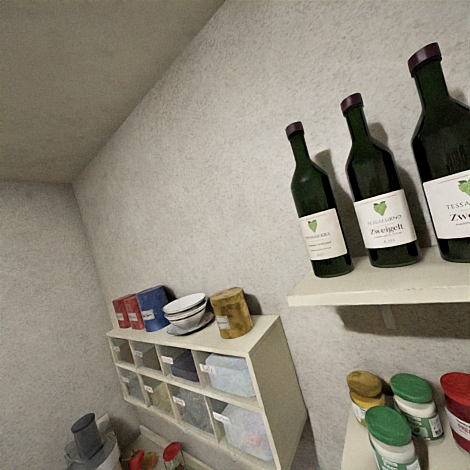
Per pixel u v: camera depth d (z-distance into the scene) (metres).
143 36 0.594
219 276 0.743
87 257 1.326
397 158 0.415
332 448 0.601
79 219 1.336
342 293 0.303
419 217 0.410
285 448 0.506
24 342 1.036
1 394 0.947
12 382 0.979
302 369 0.614
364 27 0.410
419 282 0.267
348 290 0.304
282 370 0.570
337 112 0.459
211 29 0.600
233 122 0.609
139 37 0.593
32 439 0.989
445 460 0.349
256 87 0.553
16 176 1.101
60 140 0.922
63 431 1.076
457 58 0.350
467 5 0.335
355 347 0.519
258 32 0.527
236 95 0.590
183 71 0.683
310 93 0.483
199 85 0.656
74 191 1.346
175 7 0.545
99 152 1.081
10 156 0.935
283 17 0.489
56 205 1.258
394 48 0.391
